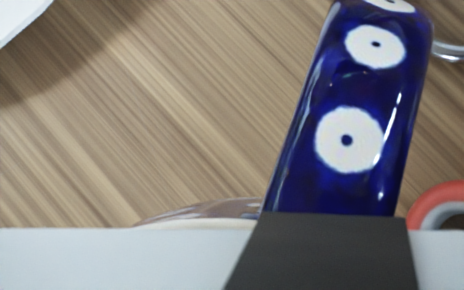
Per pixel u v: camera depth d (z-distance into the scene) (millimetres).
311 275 73
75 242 89
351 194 145
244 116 309
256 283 70
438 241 89
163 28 321
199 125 315
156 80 321
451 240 90
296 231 87
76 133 331
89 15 331
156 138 320
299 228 88
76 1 334
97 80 329
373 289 69
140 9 325
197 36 317
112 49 327
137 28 325
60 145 333
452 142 286
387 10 159
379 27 154
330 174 145
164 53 321
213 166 312
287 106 305
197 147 315
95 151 328
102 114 327
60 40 335
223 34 313
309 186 145
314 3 303
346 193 145
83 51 331
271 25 308
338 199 145
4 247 87
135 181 322
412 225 277
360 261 77
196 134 315
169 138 318
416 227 276
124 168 323
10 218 338
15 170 339
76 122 331
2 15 322
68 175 331
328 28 154
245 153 309
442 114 287
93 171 328
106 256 85
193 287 78
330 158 145
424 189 288
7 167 340
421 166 289
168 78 320
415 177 289
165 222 139
